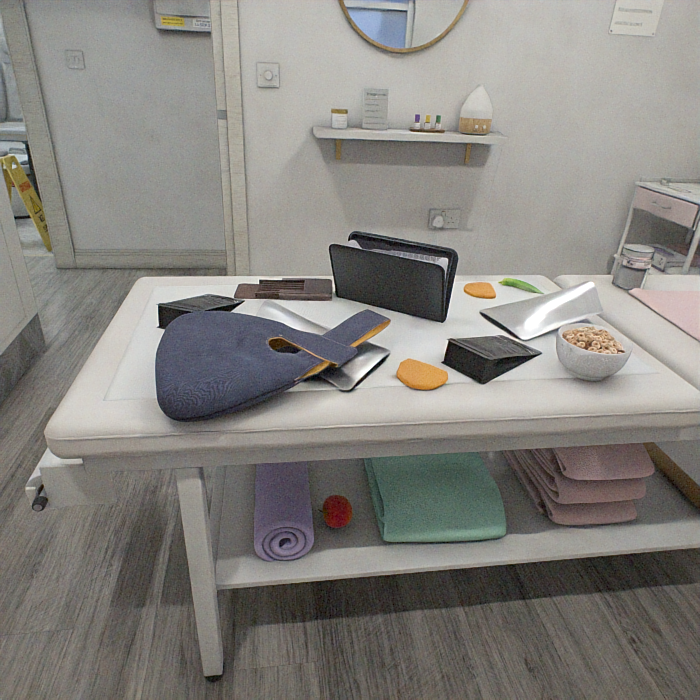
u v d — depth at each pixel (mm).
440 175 2342
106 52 2872
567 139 2345
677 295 1344
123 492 1634
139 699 1104
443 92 2183
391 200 2364
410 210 2397
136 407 814
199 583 994
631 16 2144
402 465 1309
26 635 1215
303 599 1332
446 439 880
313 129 2151
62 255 3324
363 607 1320
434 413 854
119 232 3326
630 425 916
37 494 876
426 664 1199
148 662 1173
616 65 2227
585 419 895
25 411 1985
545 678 1183
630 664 1221
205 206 3324
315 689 1139
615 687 1173
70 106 2967
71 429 774
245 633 1244
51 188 3134
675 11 2161
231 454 863
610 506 1266
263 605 1312
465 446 925
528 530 1237
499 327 1141
